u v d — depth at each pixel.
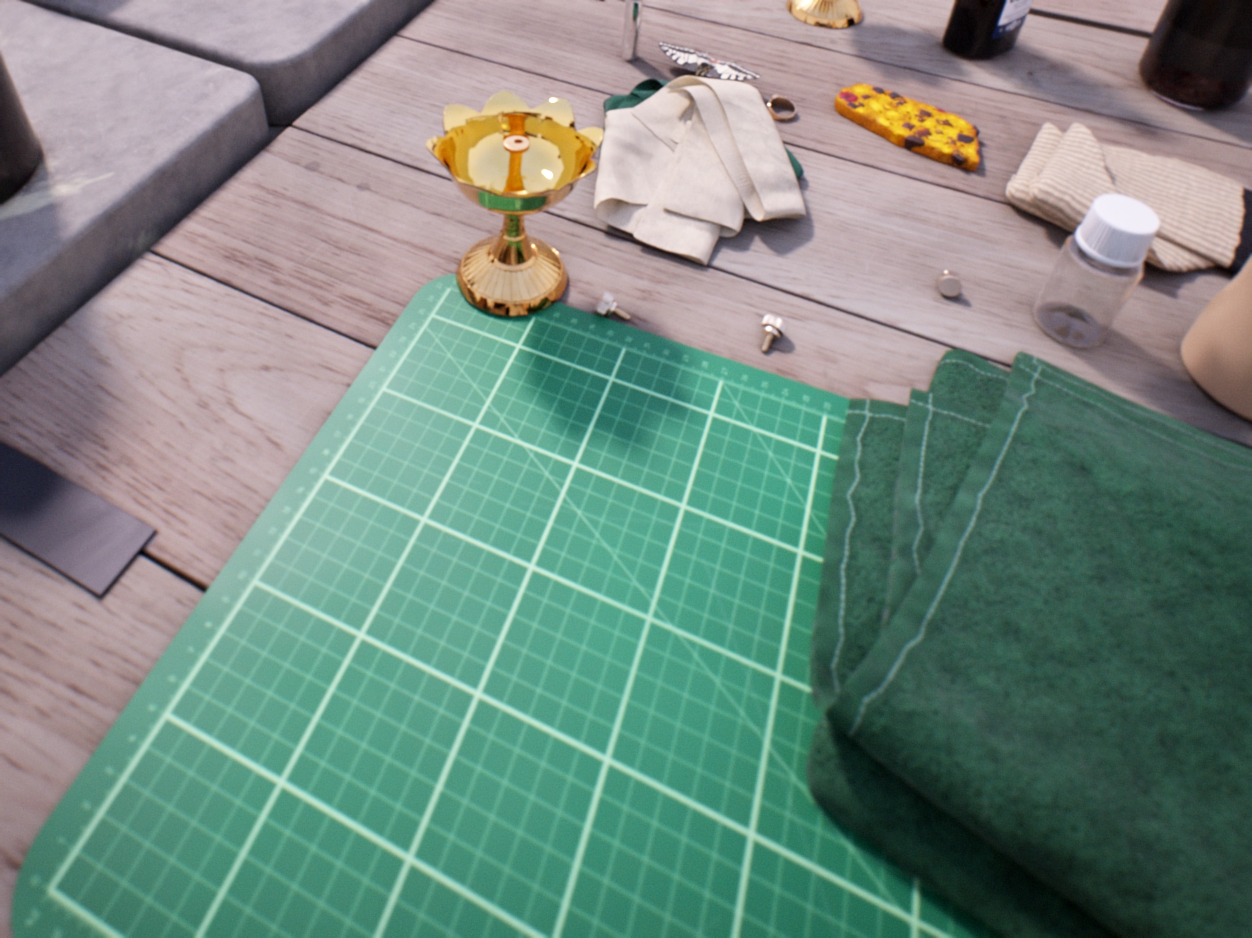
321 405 0.427
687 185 0.536
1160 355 0.453
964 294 0.486
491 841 0.290
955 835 0.280
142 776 0.304
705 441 0.409
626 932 0.273
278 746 0.311
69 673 0.332
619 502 0.385
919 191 0.555
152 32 0.654
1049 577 0.329
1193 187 0.538
